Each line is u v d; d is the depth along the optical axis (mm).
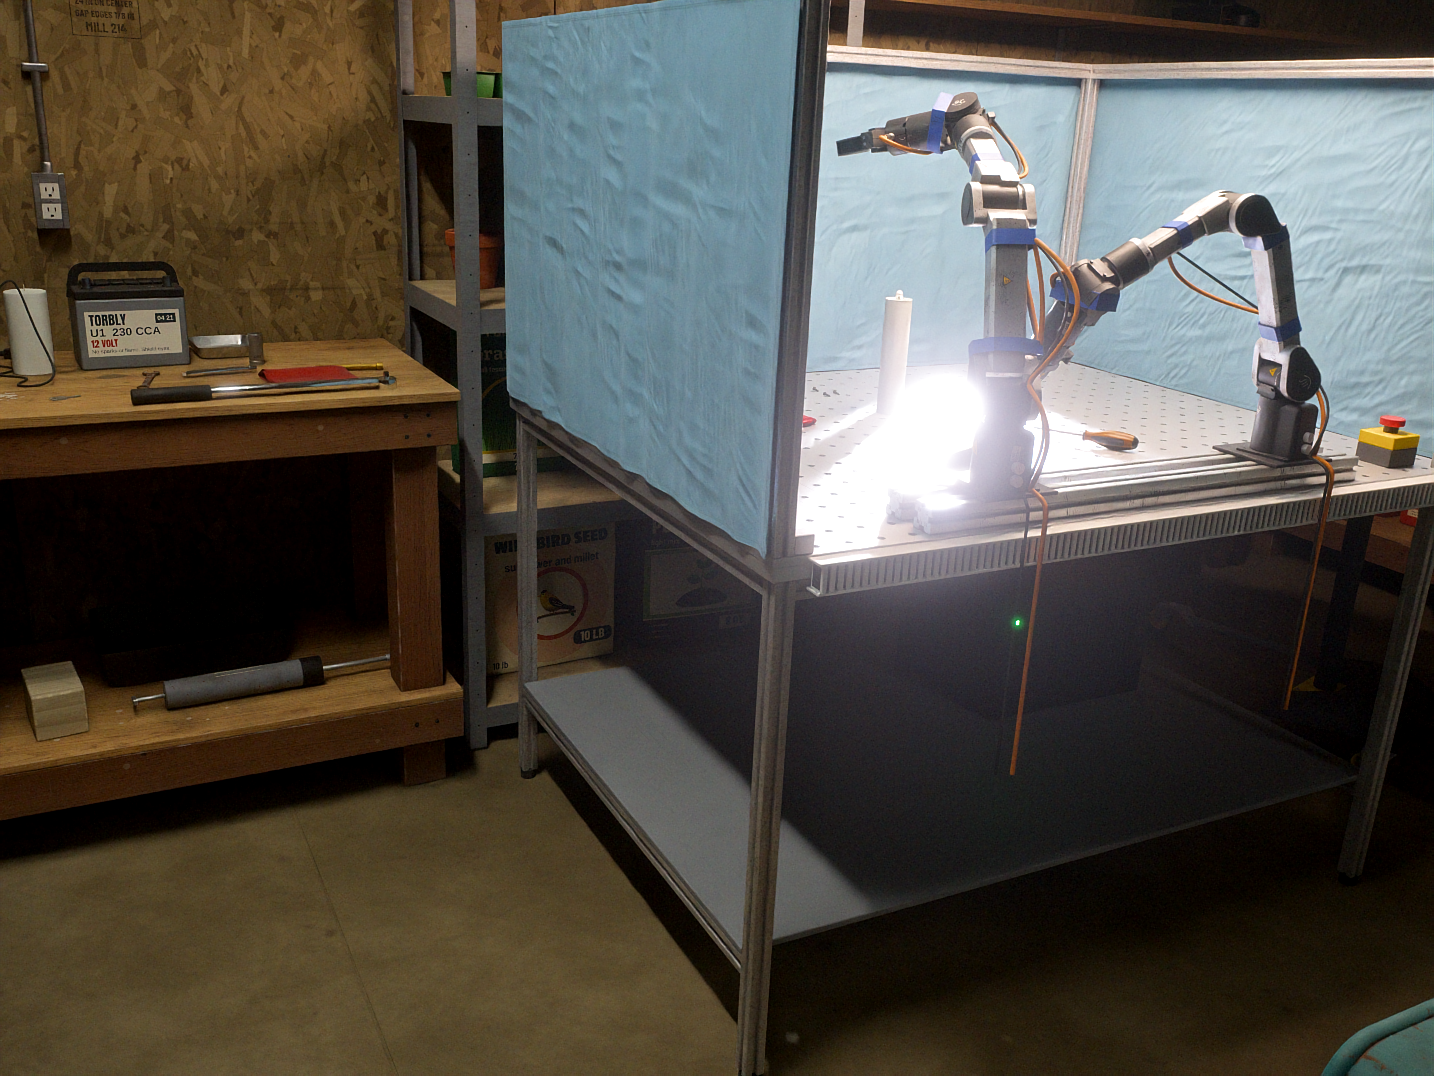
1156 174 2767
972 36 3452
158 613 2807
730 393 1651
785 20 1437
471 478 2648
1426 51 4282
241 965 2112
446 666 3026
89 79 2543
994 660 2542
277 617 2833
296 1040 1950
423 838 2499
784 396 1543
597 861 2448
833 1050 1978
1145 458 2019
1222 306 2649
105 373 2440
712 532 1757
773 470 1589
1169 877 2478
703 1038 1992
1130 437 2214
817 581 1626
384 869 2393
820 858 2075
